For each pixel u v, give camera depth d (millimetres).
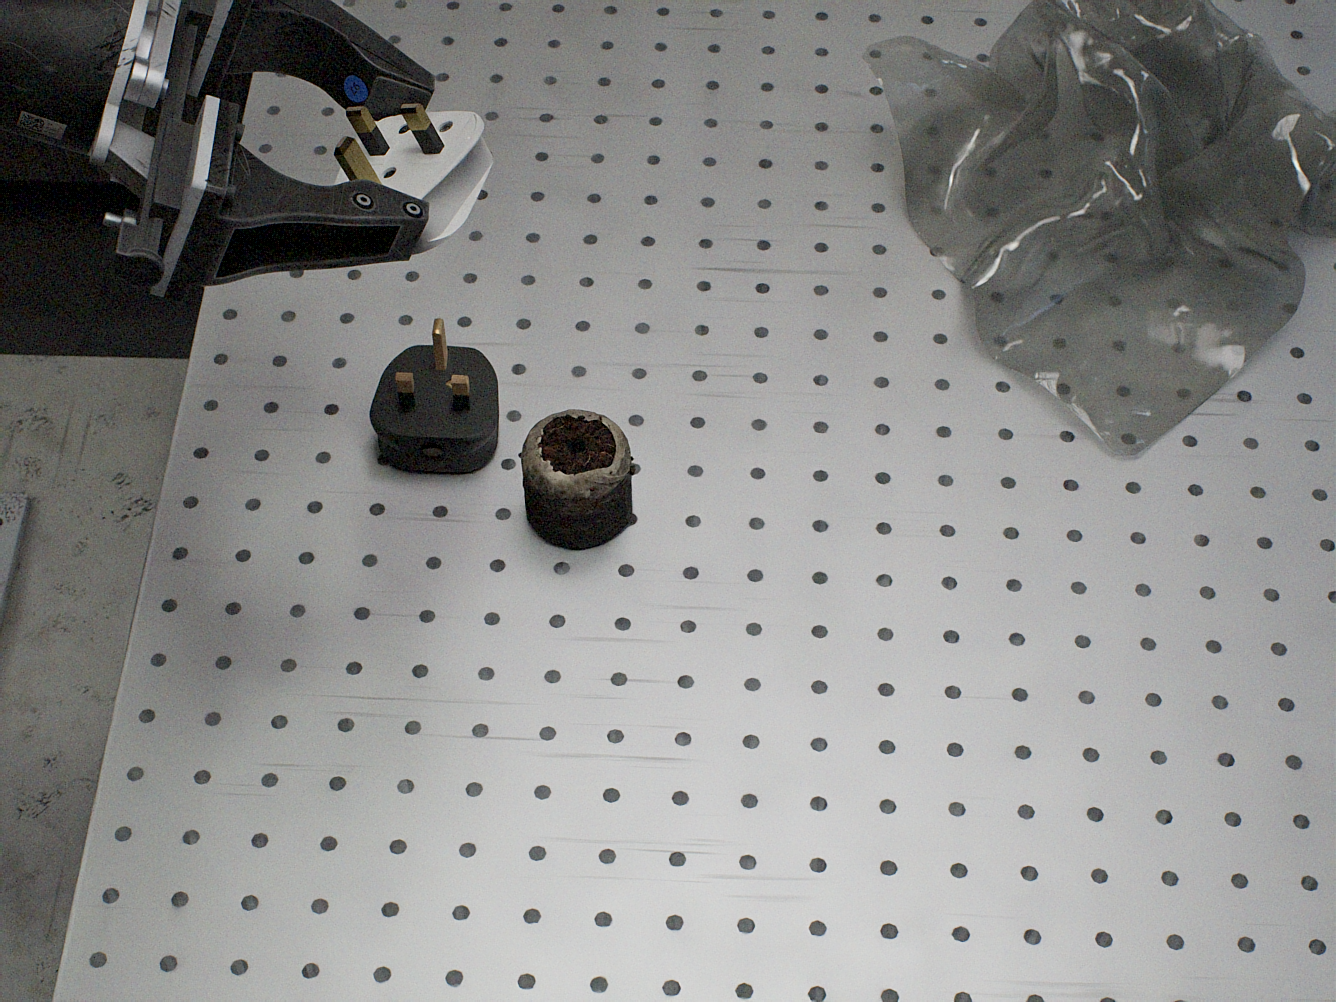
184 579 875
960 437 914
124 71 651
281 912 791
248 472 905
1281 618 862
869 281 964
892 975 776
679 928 798
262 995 773
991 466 905
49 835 1171
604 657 853
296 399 927
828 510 893
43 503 1298
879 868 800
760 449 911
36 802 1183
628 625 867
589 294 960
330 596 870
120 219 658
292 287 964
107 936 786
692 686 845
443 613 865
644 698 842
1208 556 879
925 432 916
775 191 995
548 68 1043
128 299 2016
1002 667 849
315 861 803
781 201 992
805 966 778
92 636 1244
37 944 1135
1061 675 847
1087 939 783
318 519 892
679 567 877
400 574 876
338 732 834
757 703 841
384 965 779
